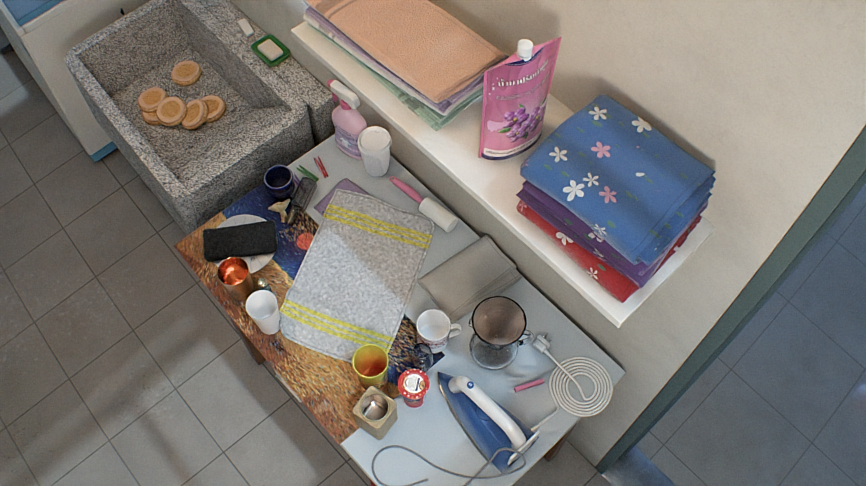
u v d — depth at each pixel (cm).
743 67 98.8
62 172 303.4
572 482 241.5
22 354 260.6
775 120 99.9
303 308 184.7
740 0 92.2
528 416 172.2
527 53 112.3
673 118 116.6
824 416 252.2
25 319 268.0
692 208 110.7
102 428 247.5
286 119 216.3
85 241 286.1
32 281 276.4
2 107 322.5
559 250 121.5
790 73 92.9
